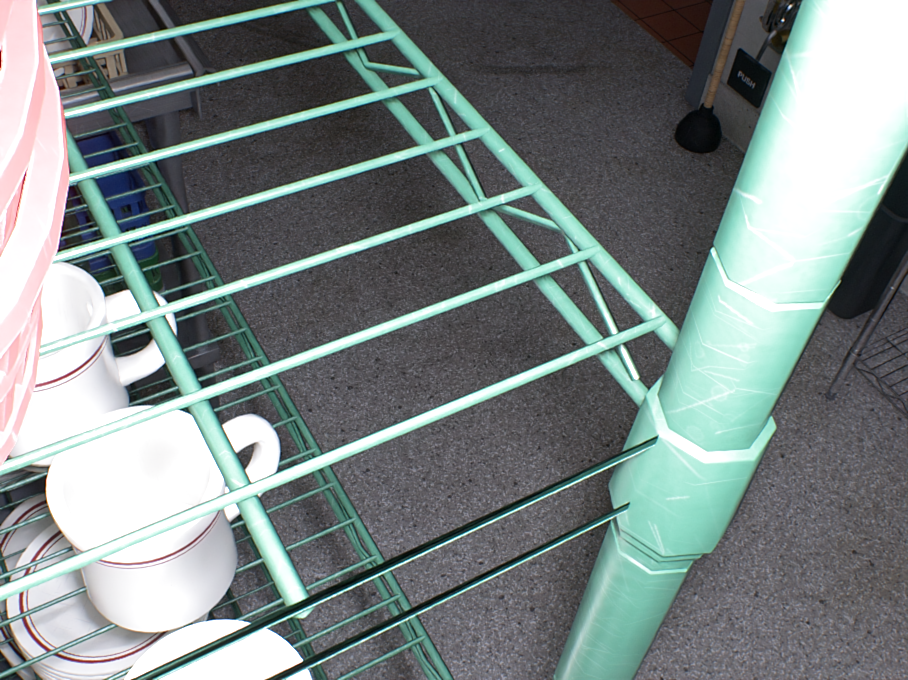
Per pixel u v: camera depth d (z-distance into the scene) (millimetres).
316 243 2645
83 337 231
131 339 2058
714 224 2813
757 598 2052
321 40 3274
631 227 2779
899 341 2565
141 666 432
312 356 233
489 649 1937
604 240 2736
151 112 1577
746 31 2890
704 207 2859
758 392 207
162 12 1622
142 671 431
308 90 3088
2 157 162
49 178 190
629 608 280
